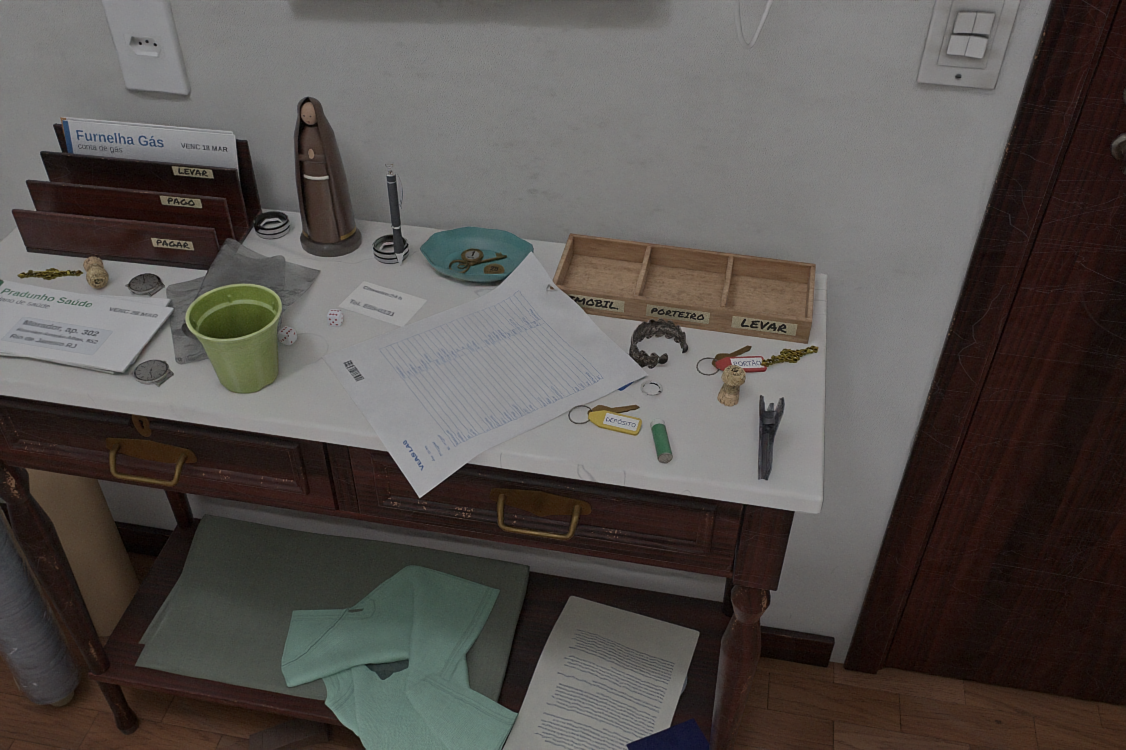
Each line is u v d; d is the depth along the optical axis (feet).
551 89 4.020
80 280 4.156
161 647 5.332
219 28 4.120
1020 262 4.073
